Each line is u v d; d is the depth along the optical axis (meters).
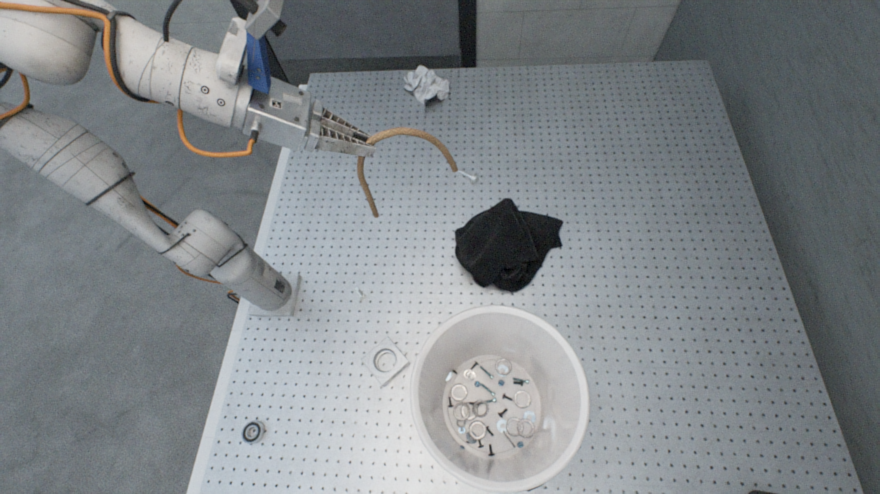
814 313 1.005
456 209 1.068
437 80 1.275
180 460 1.553
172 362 1.729
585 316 0.915
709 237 0.977
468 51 2.000
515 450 0.805
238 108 0.441
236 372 0.921
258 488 0.813
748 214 0.996
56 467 1.577
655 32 1.859
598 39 1.908
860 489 0.735
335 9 1.855
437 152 1.158
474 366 0.875
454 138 1.176
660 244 0.979
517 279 0.928
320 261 1.031
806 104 1.045
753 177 1.240
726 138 1.101
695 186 1.042
